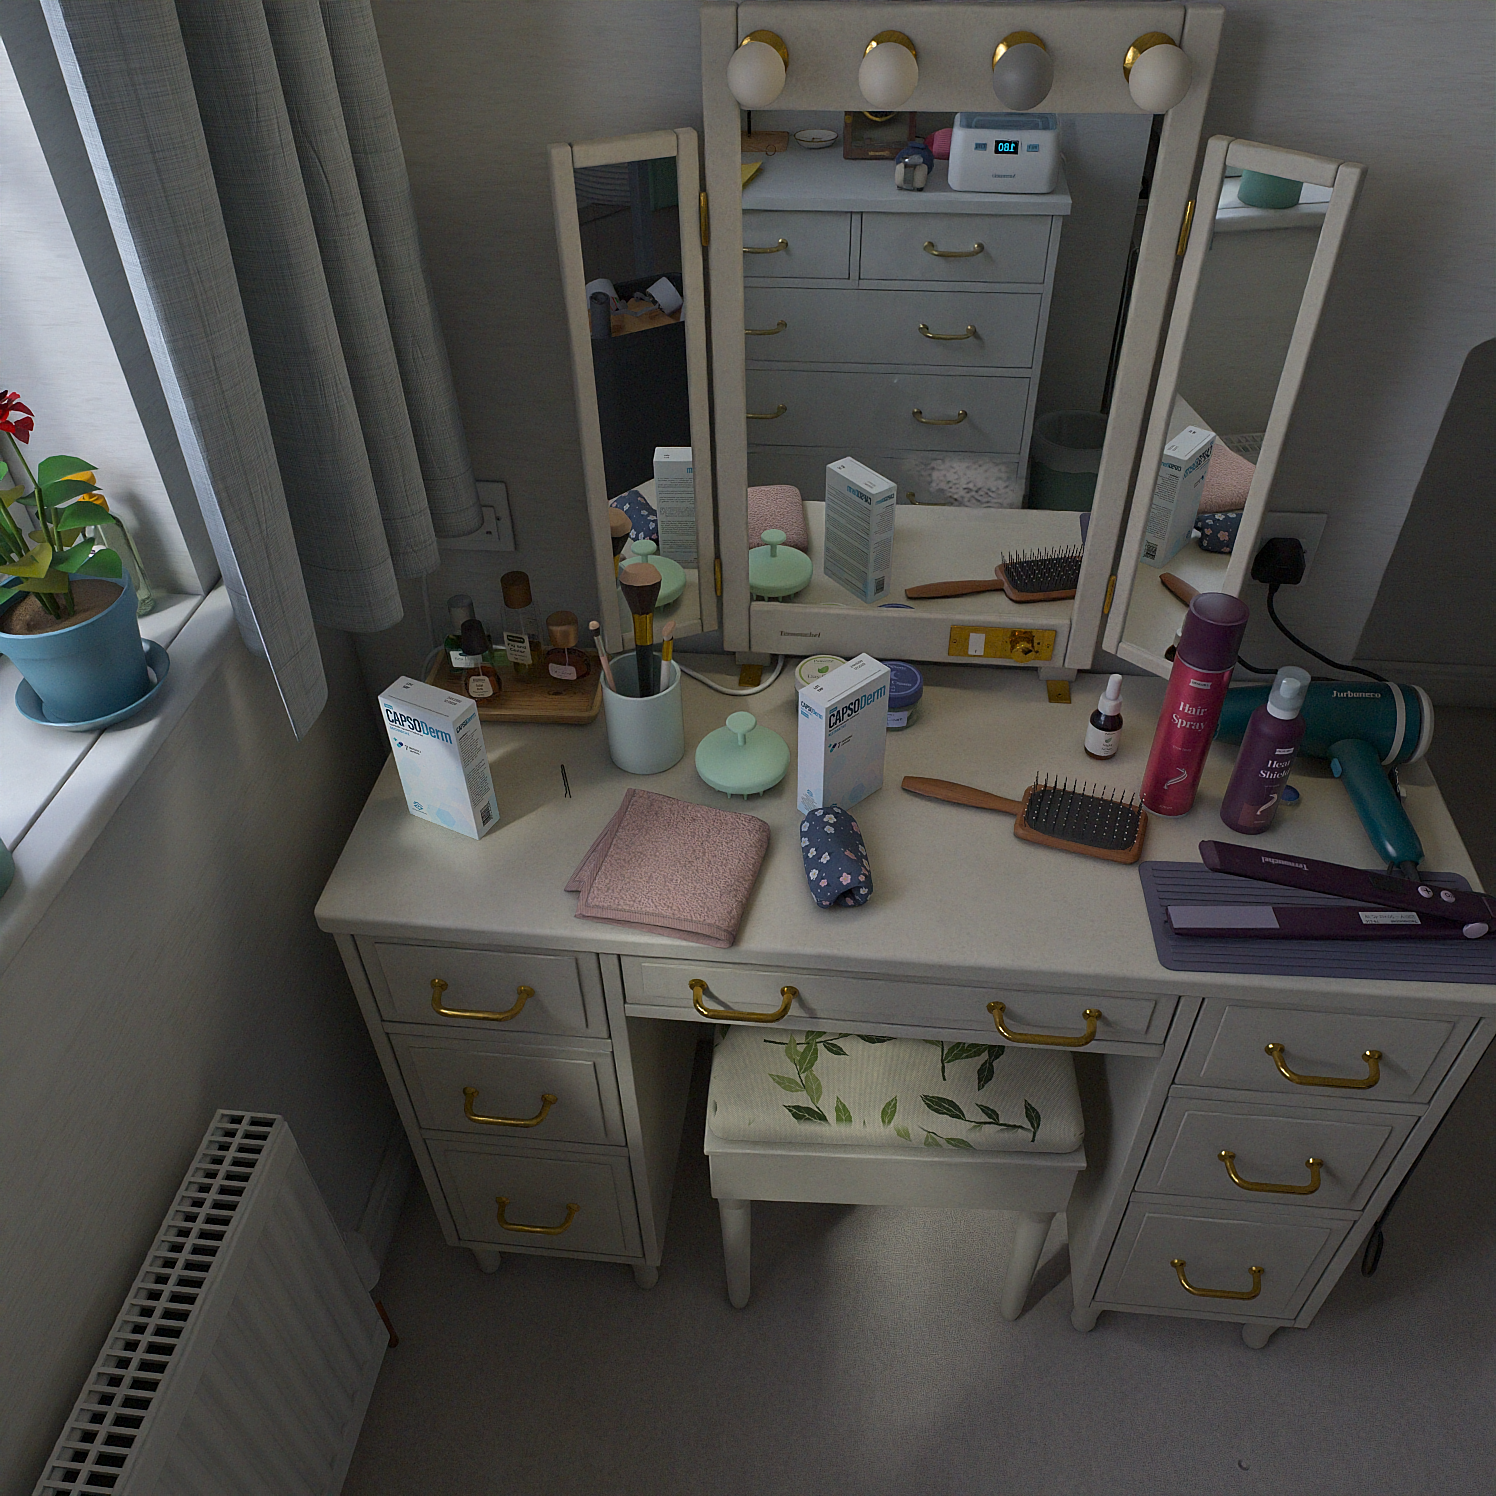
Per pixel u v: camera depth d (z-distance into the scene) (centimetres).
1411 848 113.5
